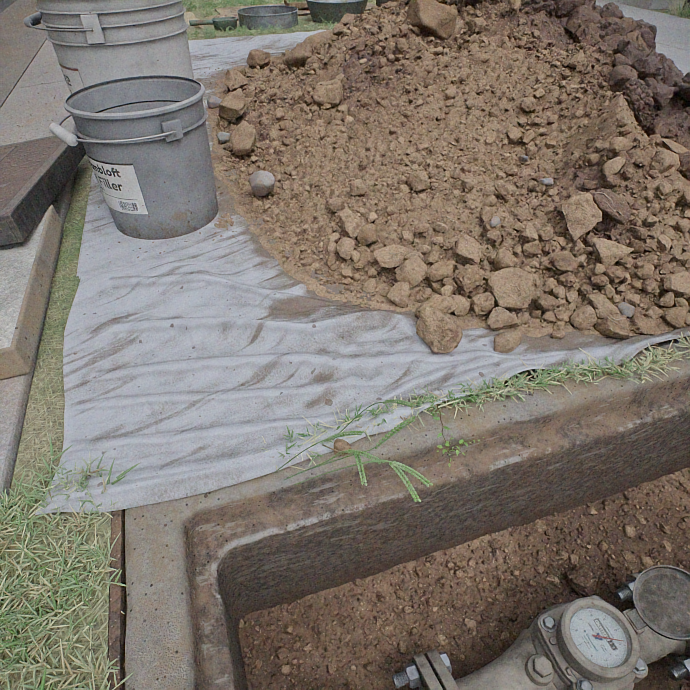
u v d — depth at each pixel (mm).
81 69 1004
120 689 408
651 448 737
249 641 683
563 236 824
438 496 624
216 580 525
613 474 763
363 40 1387
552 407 626
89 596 445
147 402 642
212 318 746
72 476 543
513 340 701
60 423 631
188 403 644
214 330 738
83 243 952
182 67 1083
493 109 1128
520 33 1257
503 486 666
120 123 805
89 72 1004
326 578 696
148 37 990
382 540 664
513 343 702
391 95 1200
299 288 833
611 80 1108
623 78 1081
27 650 420
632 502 822
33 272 775
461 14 1418
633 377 656
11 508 522
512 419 615
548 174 912
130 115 793
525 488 694
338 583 722
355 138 1133
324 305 787
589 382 651
